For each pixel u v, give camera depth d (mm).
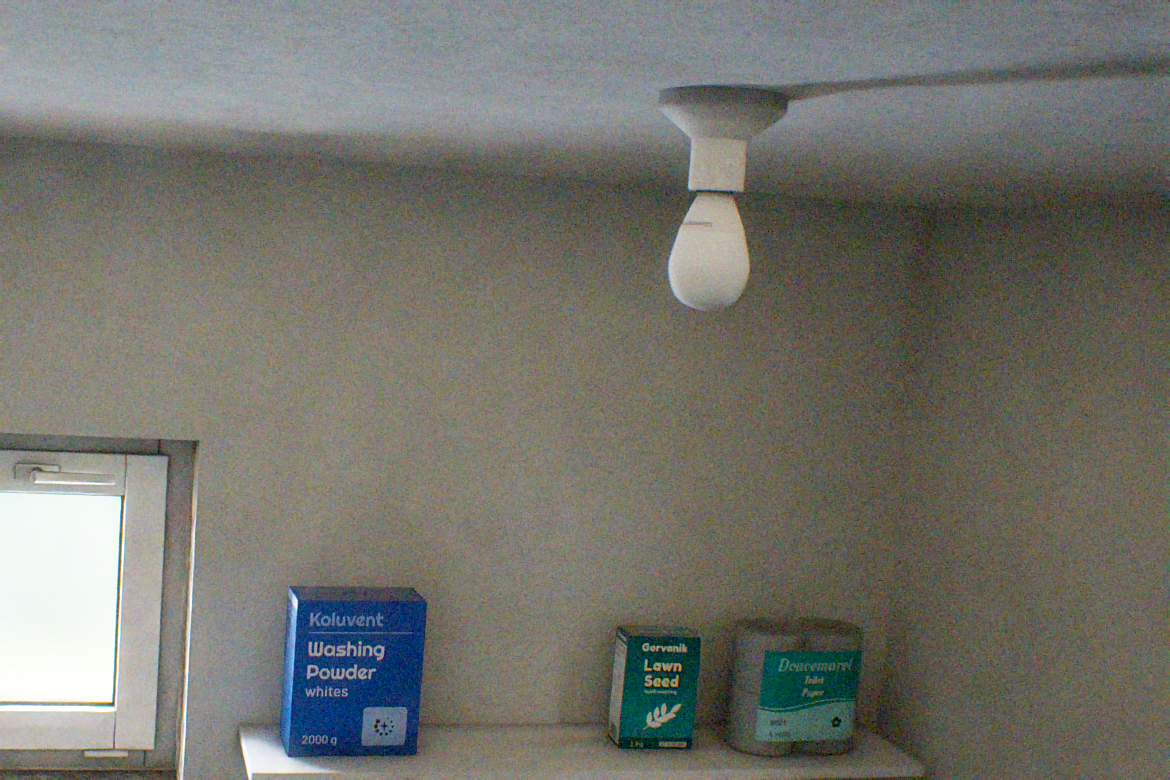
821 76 848
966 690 2156
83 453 2216
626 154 1601
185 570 2280
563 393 2238
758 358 2289
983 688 2114
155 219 2096
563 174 2090
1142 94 818
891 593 2382
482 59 881
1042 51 697
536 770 2082
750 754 2204
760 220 2263
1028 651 2013
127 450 2247
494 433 2225
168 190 2094
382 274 2165
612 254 2226
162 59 991
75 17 813
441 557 2233
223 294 2126
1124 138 1059
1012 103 906
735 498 2310
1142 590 1790
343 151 1895
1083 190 1645
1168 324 1767
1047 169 1391
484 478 2231
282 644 2204
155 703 2282
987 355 2147
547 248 2206
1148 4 562
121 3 751
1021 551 2041
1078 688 1901
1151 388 1792
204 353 2131
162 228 2099
